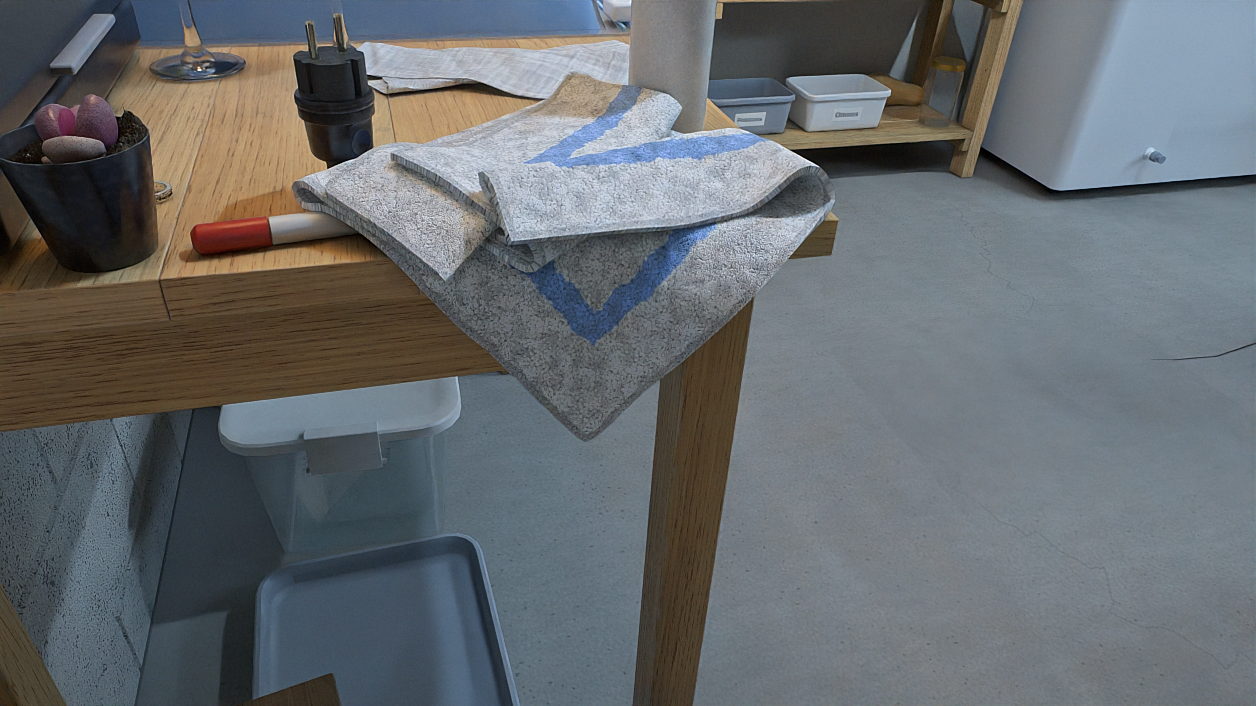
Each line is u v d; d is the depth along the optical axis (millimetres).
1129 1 2106
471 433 1492
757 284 476
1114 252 2183
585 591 1219
